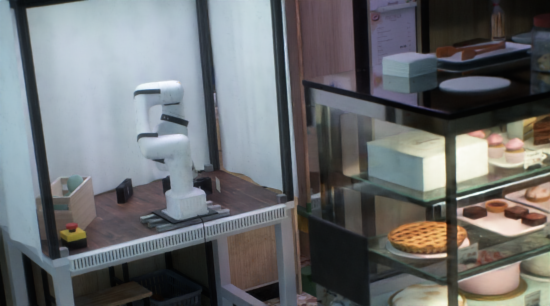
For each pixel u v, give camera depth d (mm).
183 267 5170
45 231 3876
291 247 4154
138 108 3886
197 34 4419
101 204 4235
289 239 4140
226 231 3952
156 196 4278
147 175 4452
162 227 3864
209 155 4561
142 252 3802
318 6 4989
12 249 4180
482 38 5783
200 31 4379
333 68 4999
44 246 3817
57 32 4126
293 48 5248
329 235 2491
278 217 4044
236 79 4333
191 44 4416
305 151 5290
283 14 3911
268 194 4189
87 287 5058
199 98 4493
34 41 4104
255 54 4136
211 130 4505
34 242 3806
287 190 4069
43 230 3876
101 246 3770
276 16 3863
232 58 4329
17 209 3829
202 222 3931
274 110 4120
